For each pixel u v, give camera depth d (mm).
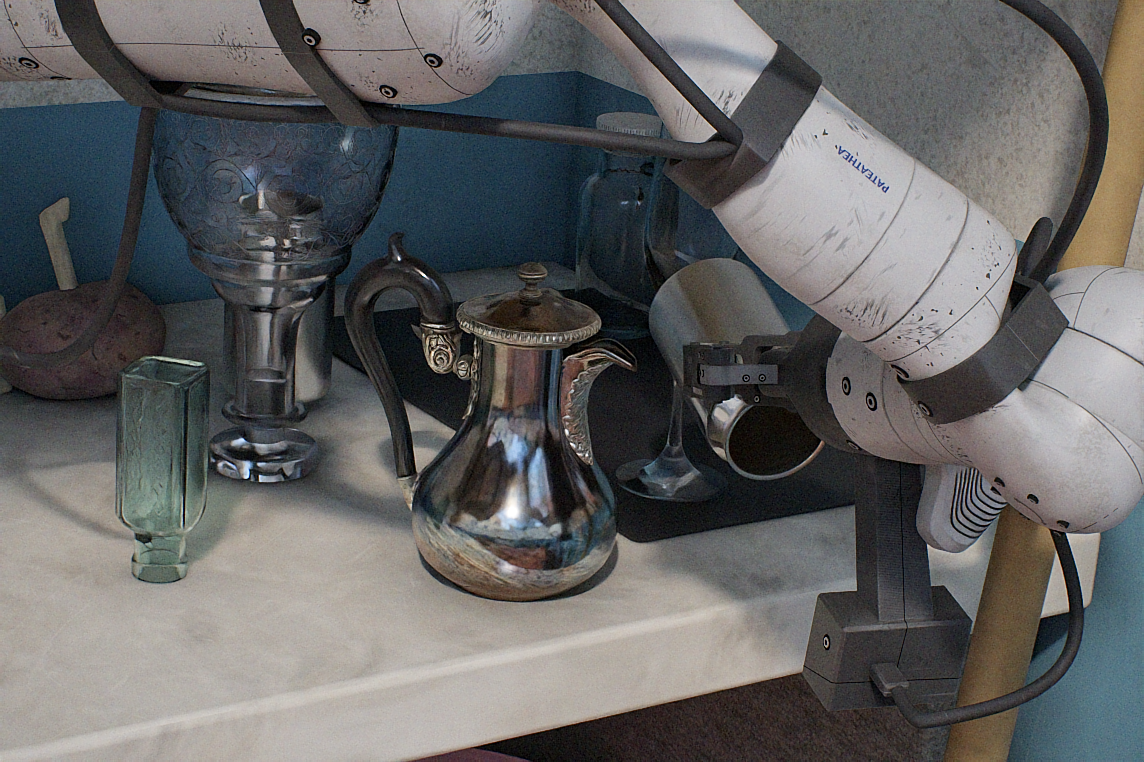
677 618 1340
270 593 1329
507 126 977
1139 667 1506
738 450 1377
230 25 967
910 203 983
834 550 1440
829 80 1674
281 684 1230
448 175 1878
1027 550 1316
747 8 1736
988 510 1194
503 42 932
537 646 1295
